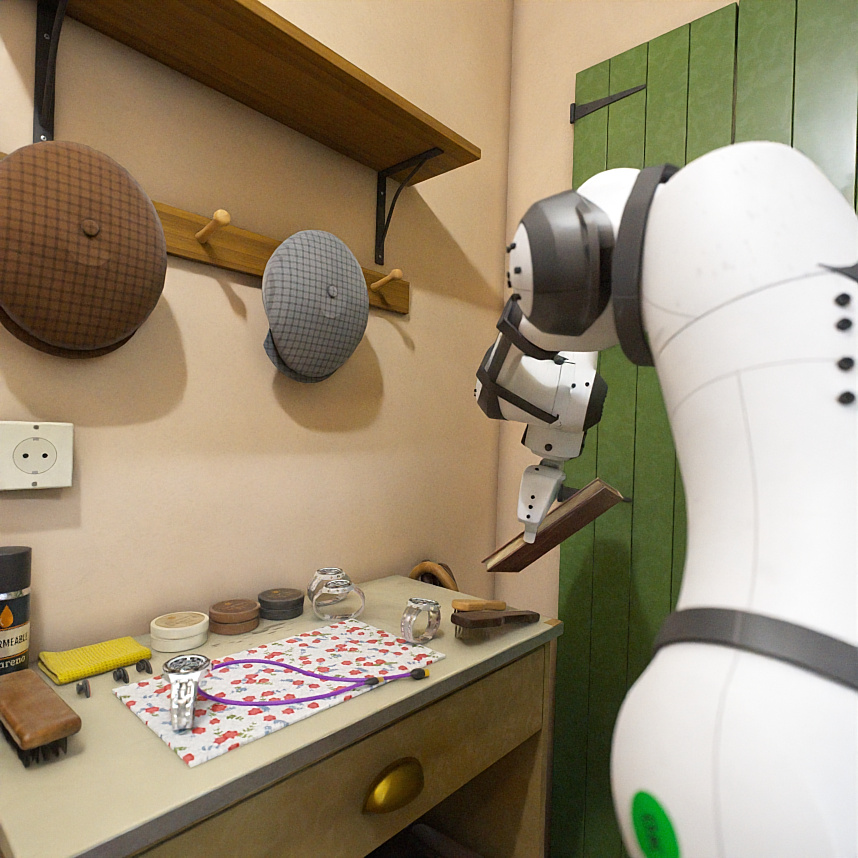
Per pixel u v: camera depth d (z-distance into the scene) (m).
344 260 0.946
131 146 0.792
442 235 1.297
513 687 0.867
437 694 0.698
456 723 0.762
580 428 0.766
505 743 0.854
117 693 0.631
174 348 0.845
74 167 0.646
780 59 1.043
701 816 0.162
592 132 1.298
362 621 0.906
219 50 0.786
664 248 0.287
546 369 0.759
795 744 0.158
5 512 0.695
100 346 0.712
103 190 0.667
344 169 1.078
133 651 0.727
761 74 1.064
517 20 1.479
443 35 1.282
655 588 1.179
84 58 0.746
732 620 0.193
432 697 0.691
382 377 1.167
